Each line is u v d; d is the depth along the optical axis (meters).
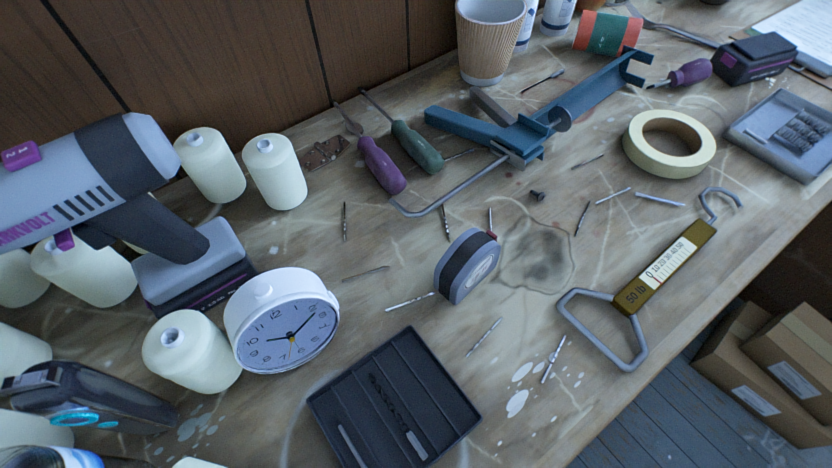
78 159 0.277
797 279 1.216
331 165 0.567
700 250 0.481
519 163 0.517
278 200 0.497
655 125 0.585
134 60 0.444
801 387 1.065
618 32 0.643
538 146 0.541
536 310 0.444
